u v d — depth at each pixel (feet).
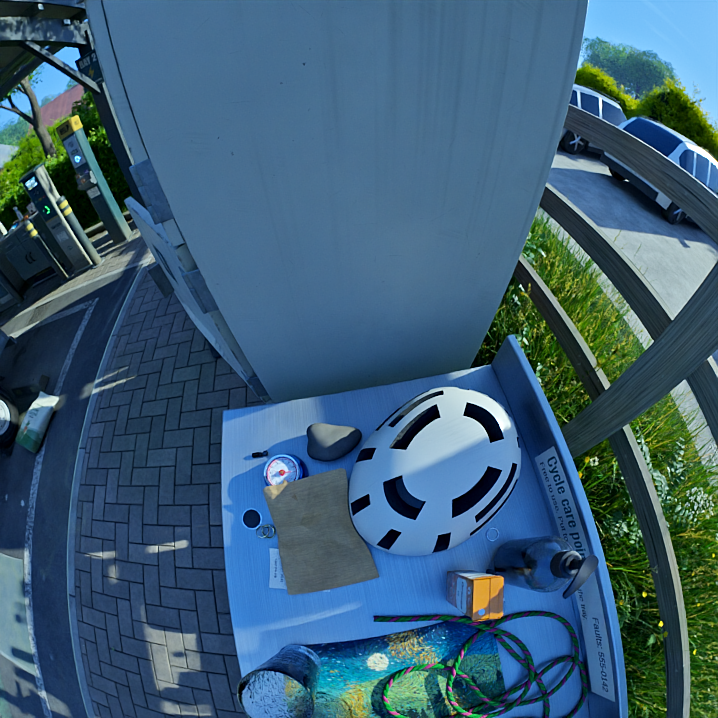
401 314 1.546
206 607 2.854
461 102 0.710
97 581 2.766
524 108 0.715
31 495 3.377
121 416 4.558
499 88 0.661
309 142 0.778
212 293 1.194
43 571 2.557
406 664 0.828
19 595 2.032
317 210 0.989
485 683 0.722
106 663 1.916
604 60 70.261
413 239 1.166
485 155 0.877
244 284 1.196
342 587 1.061
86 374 5.139
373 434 1.246
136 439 4.324
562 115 0.720
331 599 1.028
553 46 0.501
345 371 1.904
